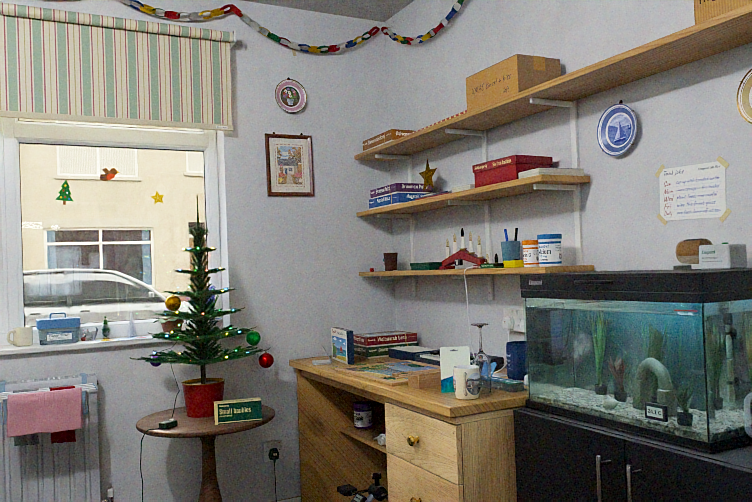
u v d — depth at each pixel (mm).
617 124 2105
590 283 1697
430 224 3115
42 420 2403
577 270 2172
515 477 2037
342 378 2590
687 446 1500
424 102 3134
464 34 2838
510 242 2462
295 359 3113
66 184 2882
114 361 2811
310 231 3233
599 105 2185
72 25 2715
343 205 3318
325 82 3295
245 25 3118
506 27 2592
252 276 3095
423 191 2971
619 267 2129
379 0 3174
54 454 2608
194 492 2944
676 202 1935
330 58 3311
